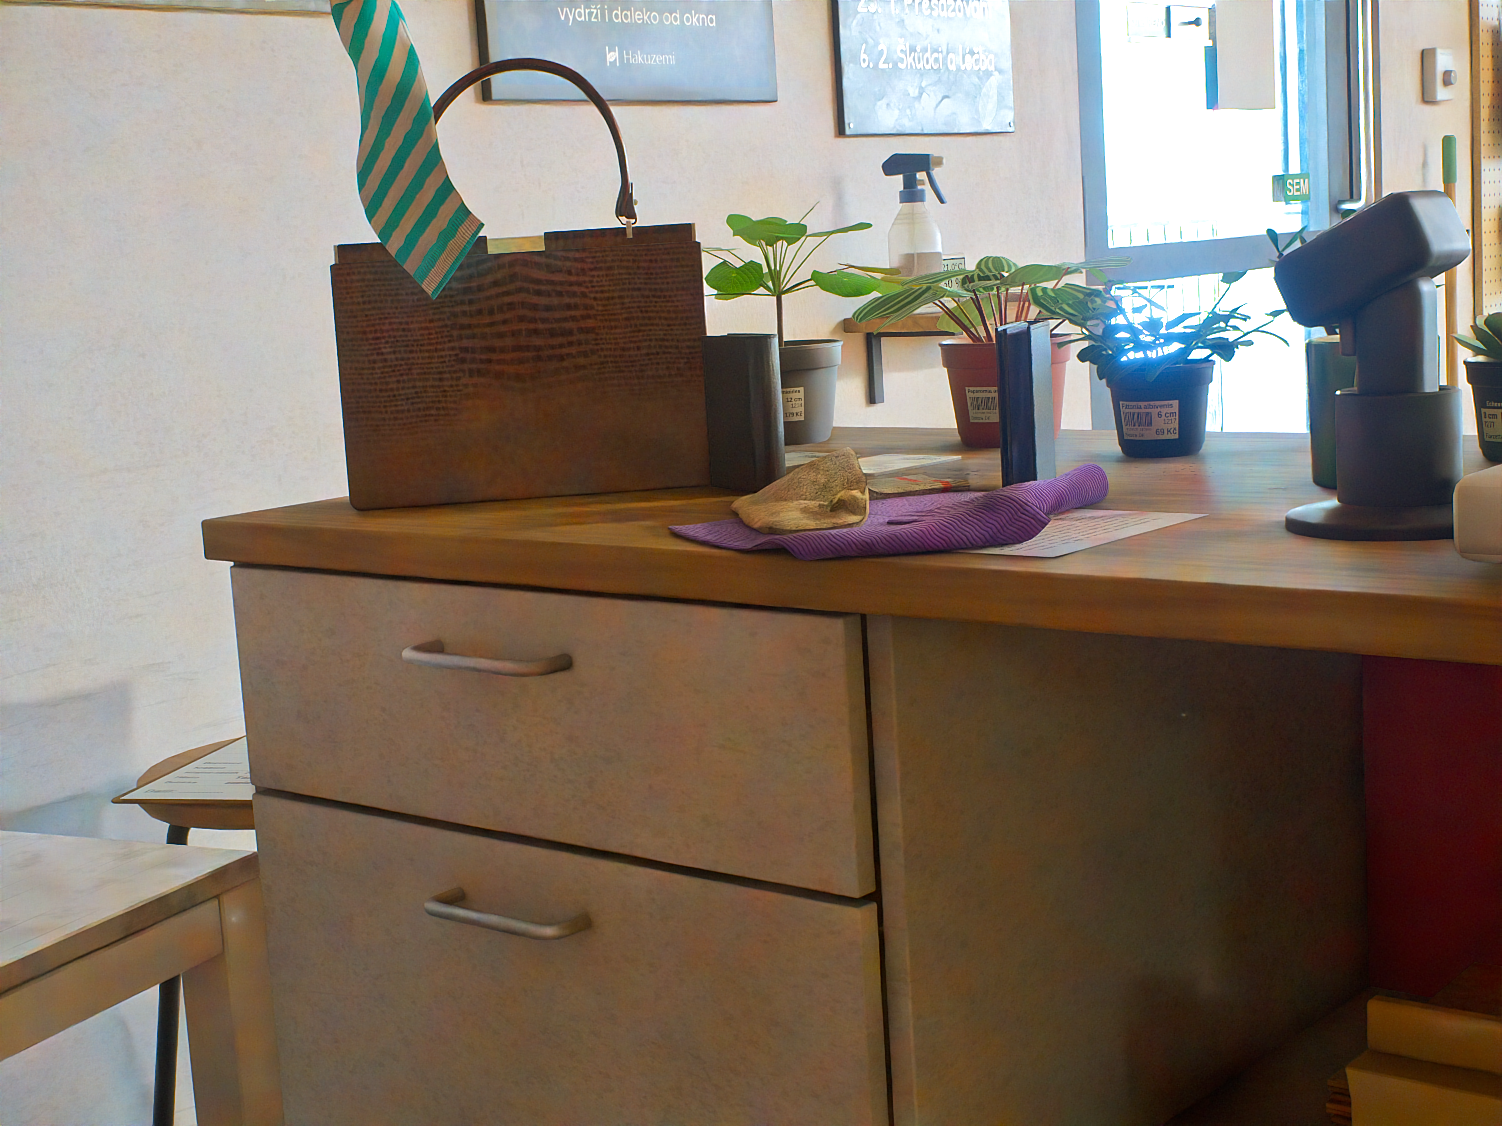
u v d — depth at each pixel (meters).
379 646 1.518
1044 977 1.389
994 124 3.197
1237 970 1.581
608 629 1.371
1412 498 1.201
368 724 1.539
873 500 1.454
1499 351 1.483
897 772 1.263
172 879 1.313
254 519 1.599
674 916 1.372
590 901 1.419
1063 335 1.688
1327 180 4.115
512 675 1.381
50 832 2.104
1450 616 1.007
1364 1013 1.689
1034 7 3.283
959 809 1.310
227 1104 1.358
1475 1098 1.156
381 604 1.509
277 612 1.586
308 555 1.542
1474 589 1.023
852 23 2.939
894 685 1.255
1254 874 1.594
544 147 2.546
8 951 1.193
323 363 2.321
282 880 1.632
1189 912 1.525
